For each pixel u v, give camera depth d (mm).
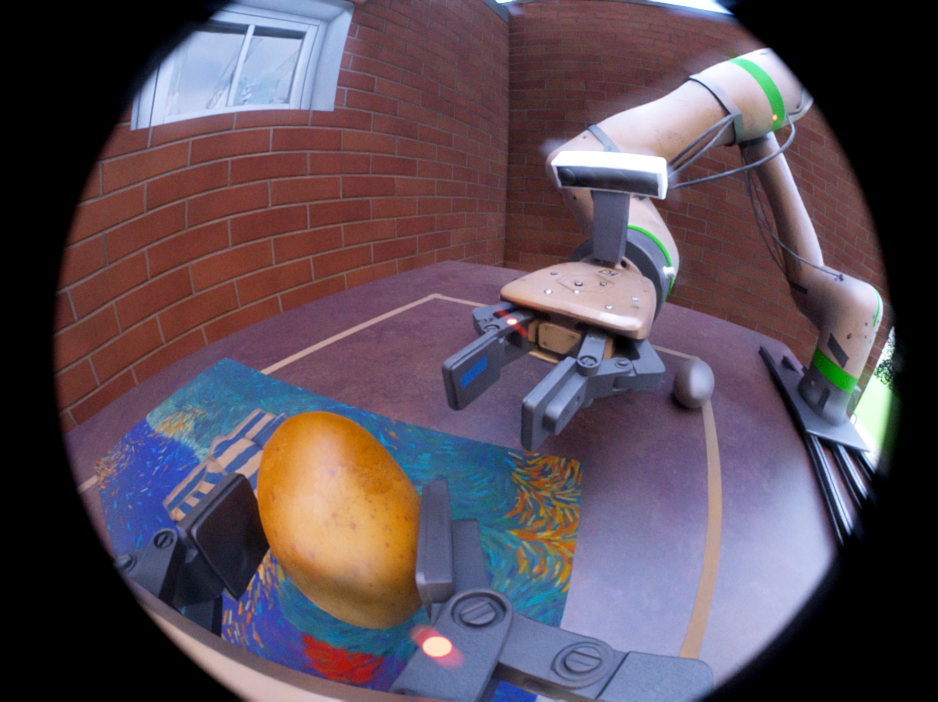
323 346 469
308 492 68
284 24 310
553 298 176
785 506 143
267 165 504
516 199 1626
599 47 912
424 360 439
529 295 186
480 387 171
